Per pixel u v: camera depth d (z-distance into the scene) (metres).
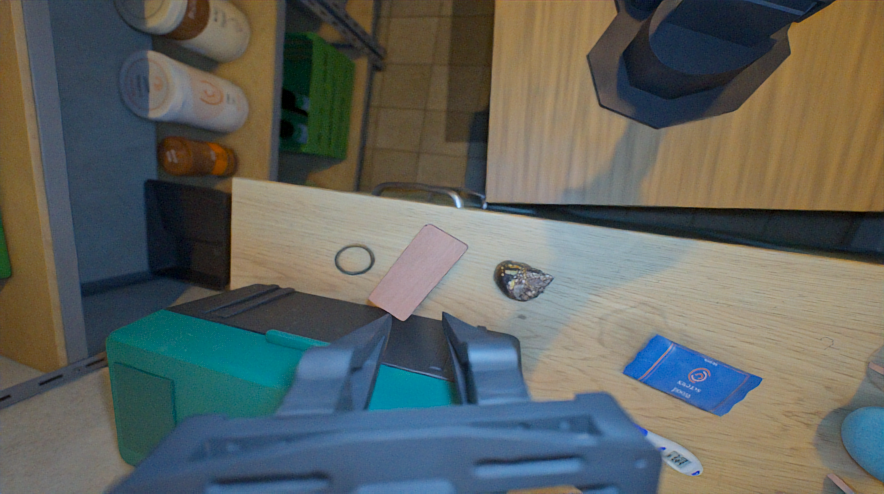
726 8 0.263
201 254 0.869
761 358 0.275
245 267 0.417
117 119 0.761
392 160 1.218
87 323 0.657
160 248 0.857
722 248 0.268
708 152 0.386
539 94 0.424
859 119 0.344
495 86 0.437
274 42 0.699
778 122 0.363
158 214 0.833
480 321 0.340
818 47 0.342
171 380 0.250
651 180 0.408
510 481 0.083
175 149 0.676
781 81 0.355
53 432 0.406
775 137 0.366
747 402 0.285
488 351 0.122
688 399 0.282
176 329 0.275
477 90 1.086
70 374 0.486
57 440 0.396
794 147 0.363
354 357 0.123
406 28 1.111
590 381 0.320
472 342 0.126
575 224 0.298
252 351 0.252
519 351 0.300
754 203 0.383
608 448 0.083
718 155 0.384
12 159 0.412
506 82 0.433
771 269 0.261
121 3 0.586
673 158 0.397
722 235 0.696
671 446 0.300
